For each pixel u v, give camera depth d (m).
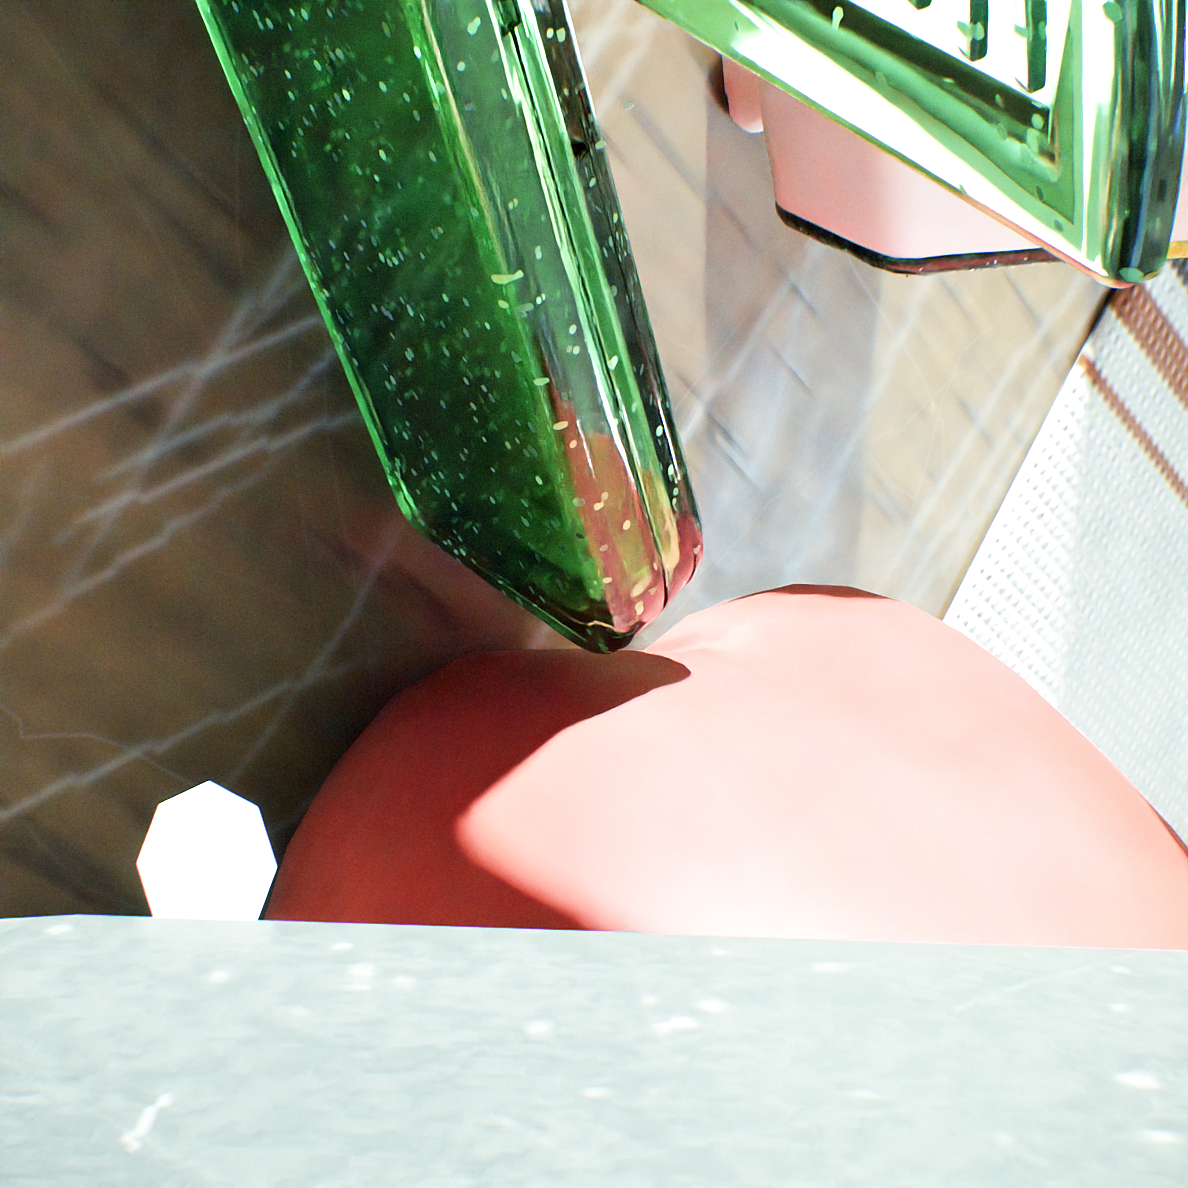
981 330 0.222
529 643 0.195
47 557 0.161
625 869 0.144
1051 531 0.239
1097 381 0.236
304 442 0.172
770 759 0.153
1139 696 0.261
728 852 0.144
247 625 0.174
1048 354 0.230
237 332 0.165
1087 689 0.253
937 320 0.217
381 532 0.180
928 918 0.142
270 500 0.172
